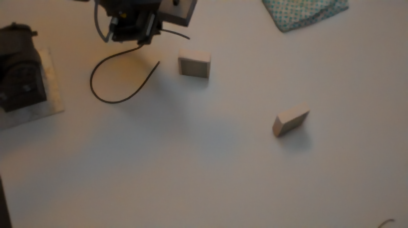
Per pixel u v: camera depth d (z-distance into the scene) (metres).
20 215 1.133
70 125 1.183
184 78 1.208
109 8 0.961
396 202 1.133
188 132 1.177
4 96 1.106
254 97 1.196
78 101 1.197
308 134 1.173
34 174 1.156
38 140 1.175
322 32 1.234
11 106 1.160
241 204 1.136
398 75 1.206
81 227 1.126
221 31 1.237
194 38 1.233
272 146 1.167
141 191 1.145
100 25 1.244
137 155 1.165
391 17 1.244
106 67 1.217
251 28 1.238
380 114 1.183
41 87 1.172
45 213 1.134
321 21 1.242
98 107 1.193
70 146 1.171
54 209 1.136
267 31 1.236
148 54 1.224
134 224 1.127
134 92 1.198
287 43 1.228
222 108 1.190
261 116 1.184
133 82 1.207
